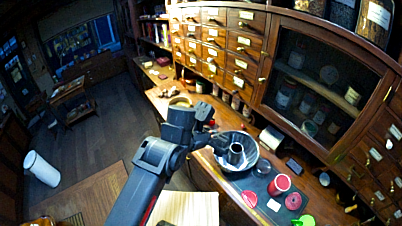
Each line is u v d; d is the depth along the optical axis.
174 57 1.122
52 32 1.901
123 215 0.151
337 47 0.243
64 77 2.457
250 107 0.676
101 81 3.299
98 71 3.059
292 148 0.691
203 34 0.707
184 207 0.521
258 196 0.532
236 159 0.613
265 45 0.456
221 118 0.907
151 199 0.184
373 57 0.150
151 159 0.218
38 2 1.026
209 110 0.328
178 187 1.400
